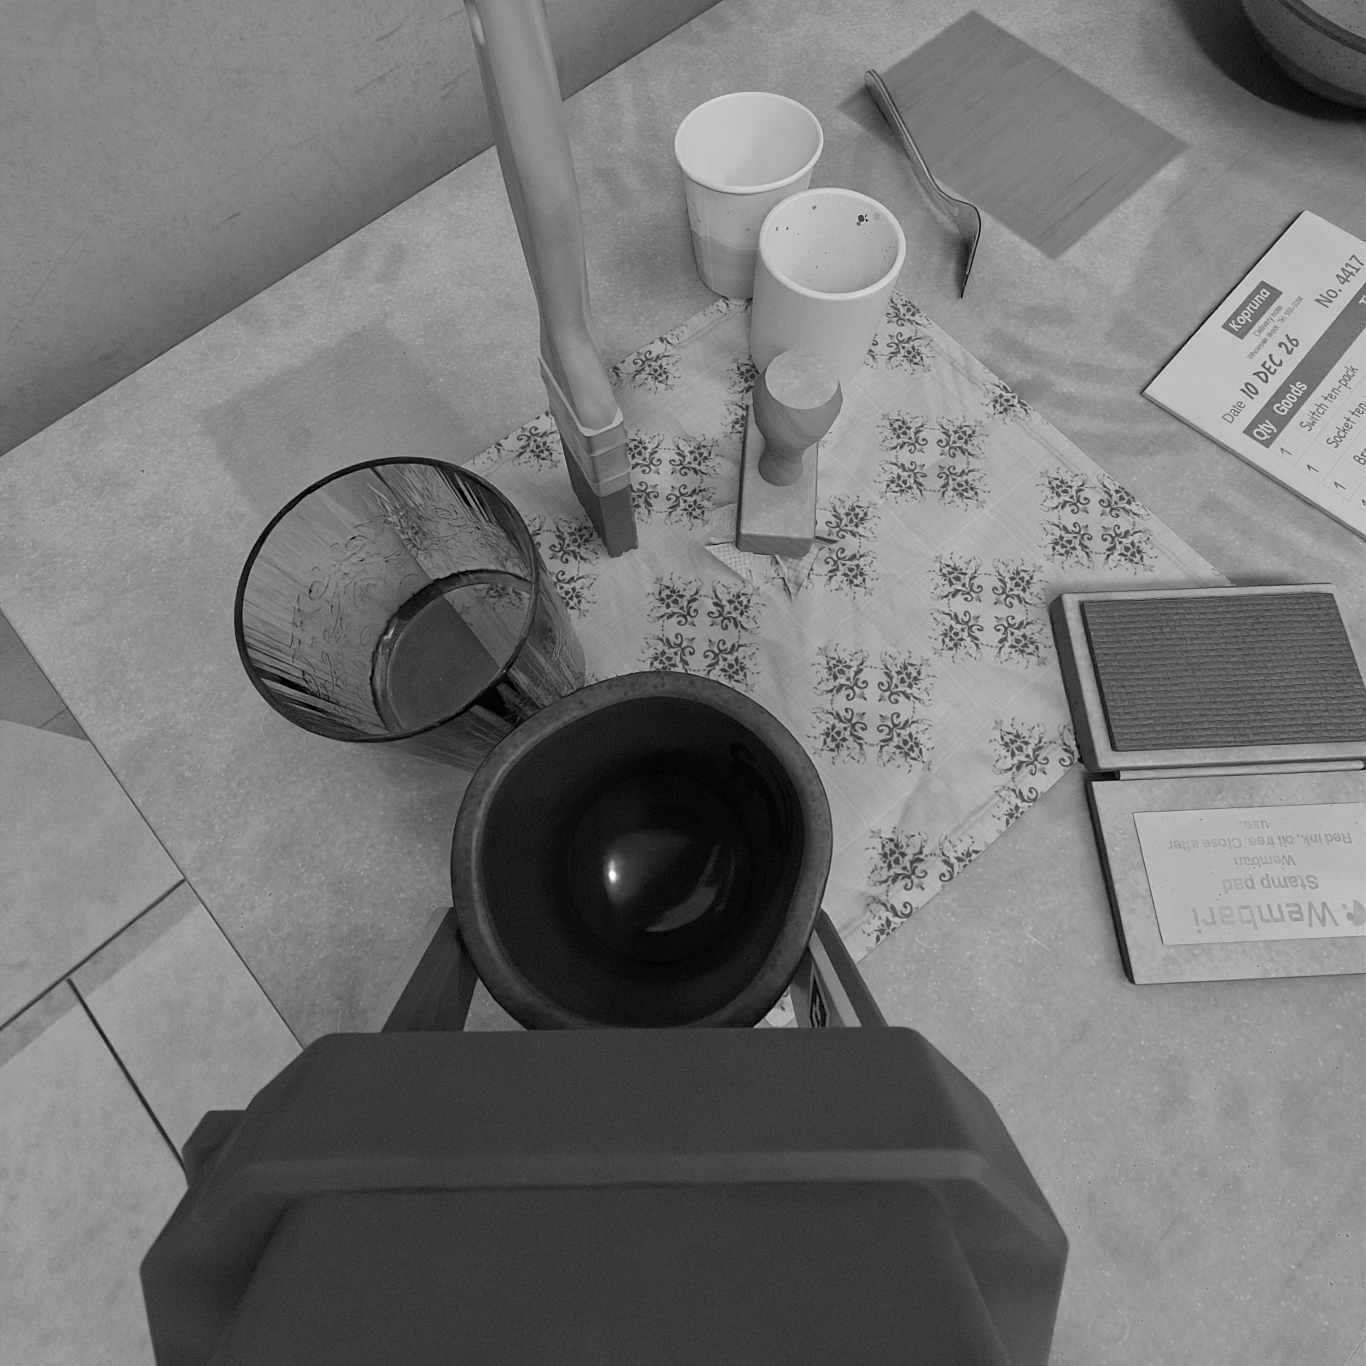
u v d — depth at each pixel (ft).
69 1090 3.294
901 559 1.003
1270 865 0.857
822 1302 0.256
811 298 0.875
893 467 1.048
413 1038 0.360
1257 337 1.111
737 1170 0.300
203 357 1.119
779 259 0.994
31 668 1.460
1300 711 0.882
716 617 0.977
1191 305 1.140
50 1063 3.329
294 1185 0.290
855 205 0.931
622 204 1.213
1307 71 1.165
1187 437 1.065
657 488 1.039
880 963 0.844
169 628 0.980
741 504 0.948
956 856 0.879
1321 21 1.099
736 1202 0.291
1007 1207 0.307
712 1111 0.323
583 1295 0.256
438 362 1.114
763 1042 0.363
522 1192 0.293
